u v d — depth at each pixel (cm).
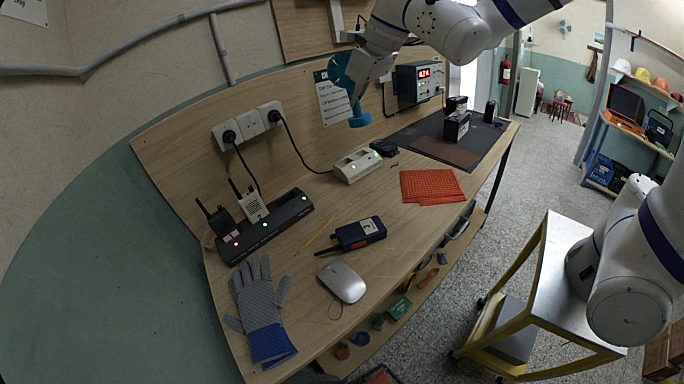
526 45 247.0
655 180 76.9
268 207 54.7
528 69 244.0
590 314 15.3
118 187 28.5
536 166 185.7
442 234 46.1
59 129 11.0
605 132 103.6
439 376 73.9
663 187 7.3
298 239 51.1
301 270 43.7
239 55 43.7
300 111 62.1
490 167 62.1
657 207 7.7
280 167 65.9
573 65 264.0
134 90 28.9
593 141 142.7
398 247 45.0
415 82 76.6
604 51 84.5
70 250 10.1
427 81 81.0
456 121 71.6
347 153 82.5
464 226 55.3
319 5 48.5
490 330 65.9
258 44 45.4
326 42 56.6
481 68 169.7
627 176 106.4
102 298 12.6
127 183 33.2
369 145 80.6
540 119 286.5
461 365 75.4
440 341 88.5
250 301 34.4
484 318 75.7
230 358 34.6
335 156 79.9
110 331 10.8
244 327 30.6
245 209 47.3
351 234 45.2
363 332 85.7
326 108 67.8
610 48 76.1
